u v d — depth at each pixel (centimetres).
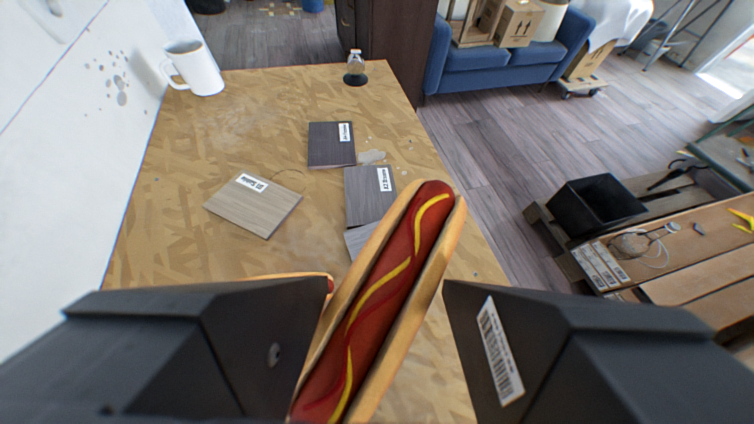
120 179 40.0
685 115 224.2
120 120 42.6
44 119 30.7
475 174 163.9
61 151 31.9
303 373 10.5
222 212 39.7
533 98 221.2
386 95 62.8
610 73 259.4
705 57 264.8
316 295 11.1
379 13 126.8
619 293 97.8
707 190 171.8
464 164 168.3
